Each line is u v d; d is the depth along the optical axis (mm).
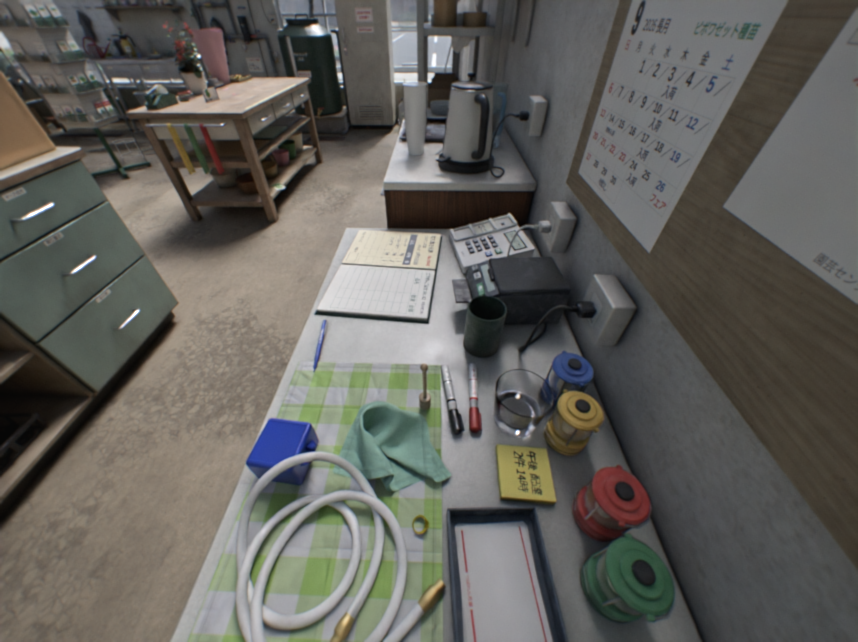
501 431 525
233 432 1287
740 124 307
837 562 241
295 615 358
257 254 2238
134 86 4685
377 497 453
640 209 453
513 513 431
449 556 391
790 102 264
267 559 389
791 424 259
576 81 707
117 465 1195
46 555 997
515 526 421
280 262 2165
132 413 1350
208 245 2327
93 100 2974
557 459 492
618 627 357
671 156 396
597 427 440
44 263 1119
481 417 543
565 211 698
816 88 246
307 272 2080
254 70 4496
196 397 1405
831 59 237
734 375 308
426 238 952
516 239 856
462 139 953
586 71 661
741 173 305
